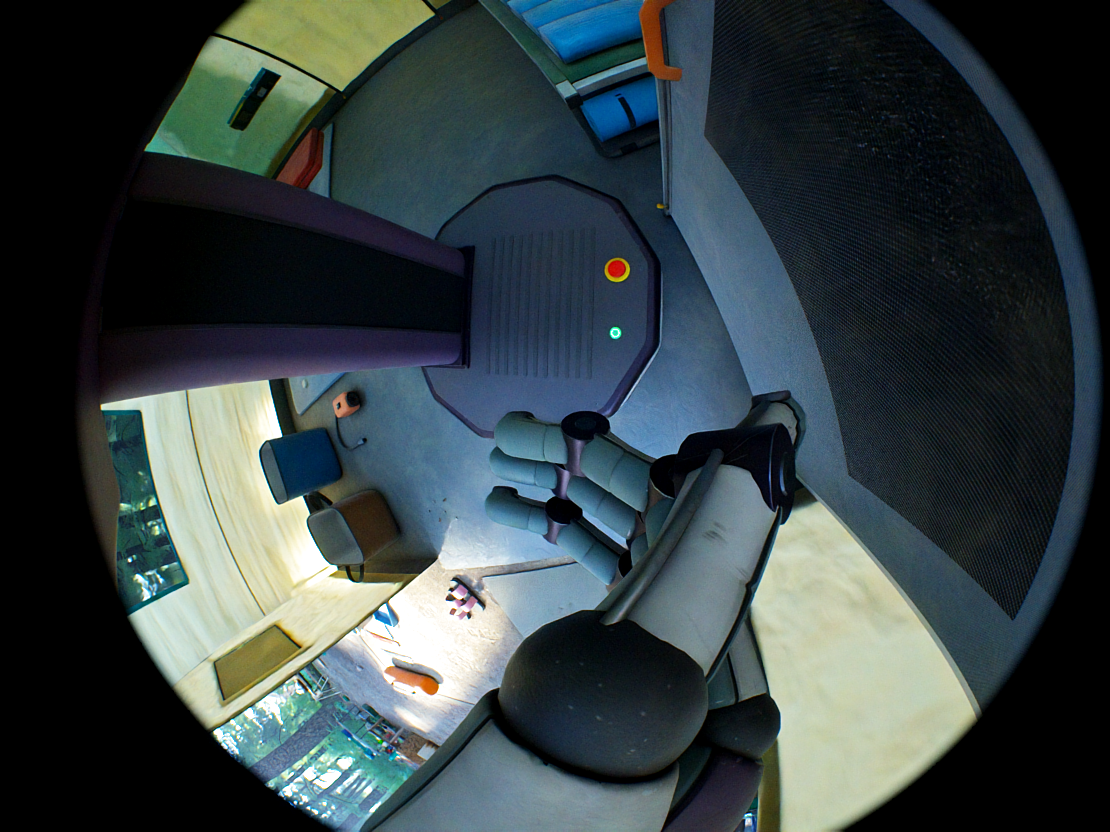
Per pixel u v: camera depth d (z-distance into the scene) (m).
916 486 0.142
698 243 0.565
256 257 0.192
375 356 0.408
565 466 0.090
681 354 0.781
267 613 0.641
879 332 0.159
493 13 0.372
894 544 0.176
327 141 1.074
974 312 0.065
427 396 0.991
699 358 0.771
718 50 0.135
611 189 0.775
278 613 0.654
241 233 0.162
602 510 0.089
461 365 0.634
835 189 0.137
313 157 1.006
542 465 0.100
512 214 0.588
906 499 0.157
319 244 0.276
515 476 0.100
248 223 0.167
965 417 0.085
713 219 0.412
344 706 3.655
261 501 0.918
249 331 0.201
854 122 0.084
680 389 0.791
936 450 0.116
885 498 0.192
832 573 0.333
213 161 0.569
